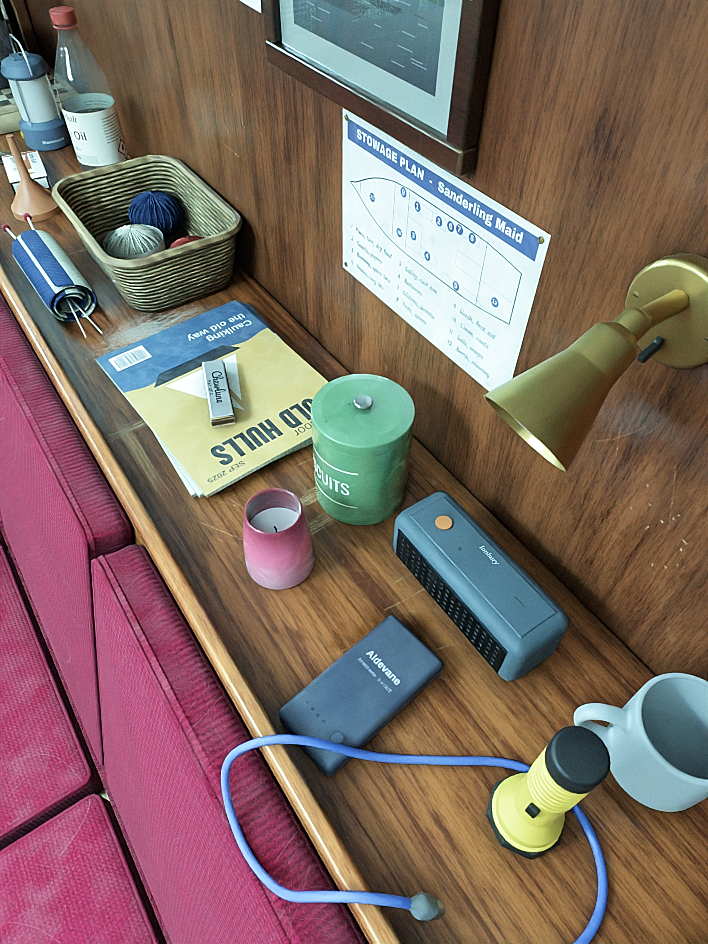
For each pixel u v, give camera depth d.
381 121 0.539
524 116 0.437
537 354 0.528
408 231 0.601
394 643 0.573
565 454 0.355
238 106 0.778
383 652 0.567
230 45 0.730
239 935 0.541
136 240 0.918
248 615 0.612
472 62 0.433
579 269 0.455
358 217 0.662
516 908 0.465
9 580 1.320
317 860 0.519
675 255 0.380
